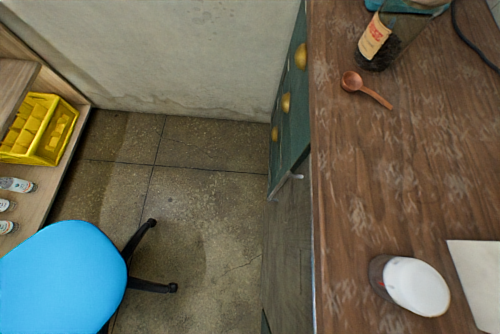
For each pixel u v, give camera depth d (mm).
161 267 1079
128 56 947
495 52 445
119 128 1344
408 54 435
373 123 373
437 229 313
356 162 344
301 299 379
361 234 305
